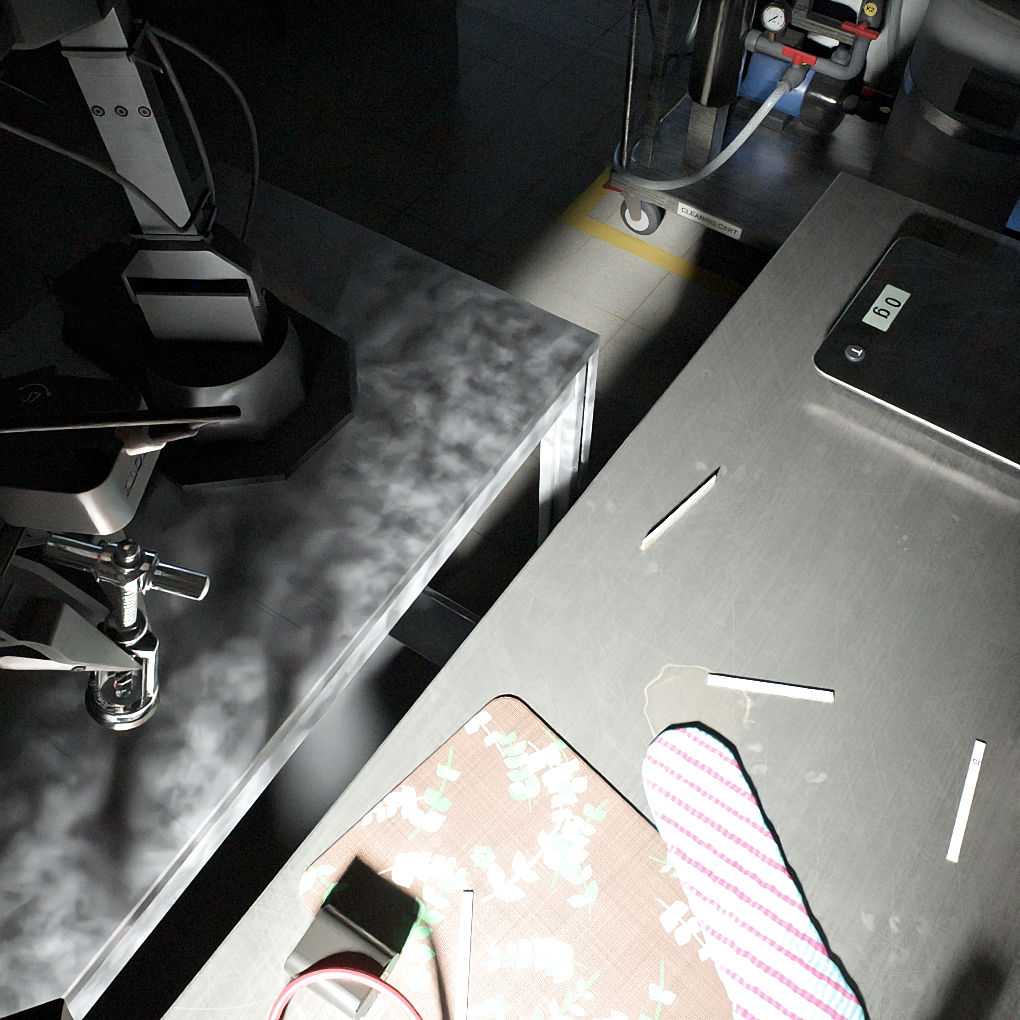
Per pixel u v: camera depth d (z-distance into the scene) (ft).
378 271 3.249
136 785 2.317
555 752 2.431
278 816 4.344
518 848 2.306
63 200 7.856
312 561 2.647
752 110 7.395
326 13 9.281
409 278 3.230
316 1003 2.136
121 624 1.429
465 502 2.752
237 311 2.598
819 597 2.668
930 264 3.243
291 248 3.312
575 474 3.564
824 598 2.666
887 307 3.136
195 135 2.257
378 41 9.024
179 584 1.319
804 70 6.065
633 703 2.506
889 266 3.239
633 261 7.428
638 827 2.330
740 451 2.938
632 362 6.878
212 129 8.337
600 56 8.875
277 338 2.725
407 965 2.170
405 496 2.759
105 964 2.180
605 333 7.030
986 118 5.573
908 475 2.886
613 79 8.681
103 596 1.495
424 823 2.339
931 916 2.223
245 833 4.305
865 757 2.425
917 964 2.169
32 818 2.277
